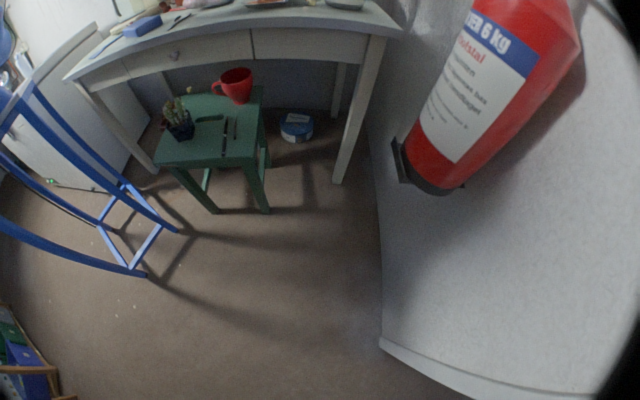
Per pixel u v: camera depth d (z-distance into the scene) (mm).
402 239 647
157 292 718
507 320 180
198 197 734
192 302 714
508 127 168
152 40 341
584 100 71
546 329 100
